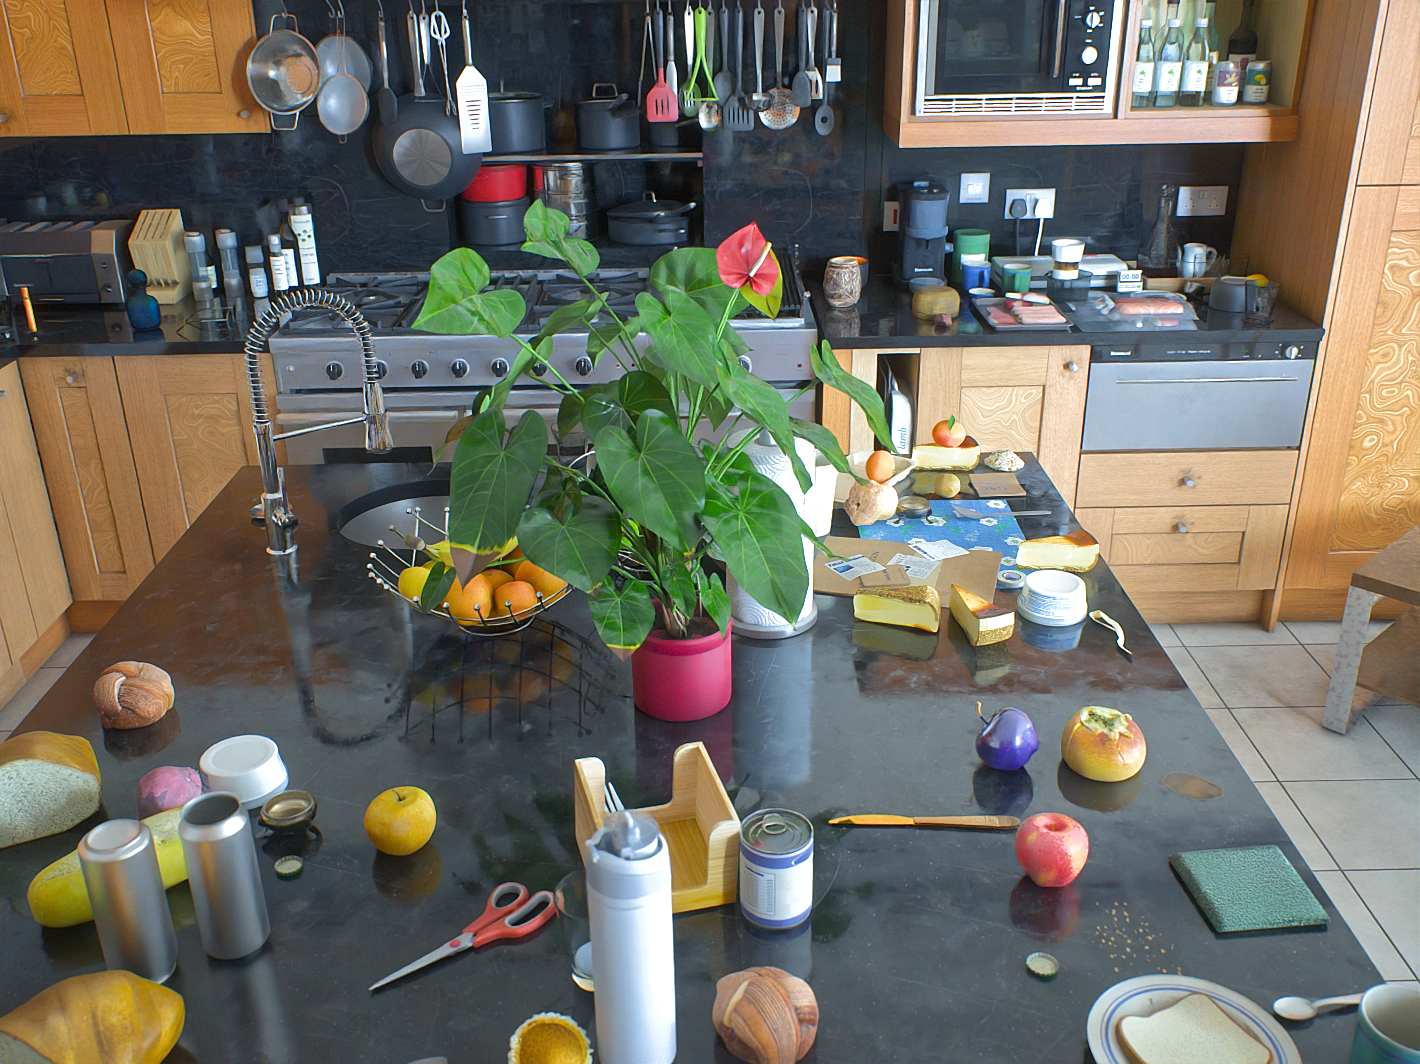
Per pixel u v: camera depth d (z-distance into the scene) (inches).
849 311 145.09
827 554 67.34
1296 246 142.40
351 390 144.58
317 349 138.29
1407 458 143.10
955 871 57.52
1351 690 129.28
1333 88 133.41
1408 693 126.59
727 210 157.23
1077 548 83.92
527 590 75.28
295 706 70.91
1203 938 53.44
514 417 138.74
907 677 72.74
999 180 156.16
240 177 155.04
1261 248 151.17
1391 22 124.76
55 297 151.18
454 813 61.92
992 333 136.11
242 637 78.14
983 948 53.10
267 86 148.66
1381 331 137.30
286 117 152.36
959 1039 48.72
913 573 84.15
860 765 65.03
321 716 69.95
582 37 162.47
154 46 149.40
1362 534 146.73
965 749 66.18
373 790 63.71
